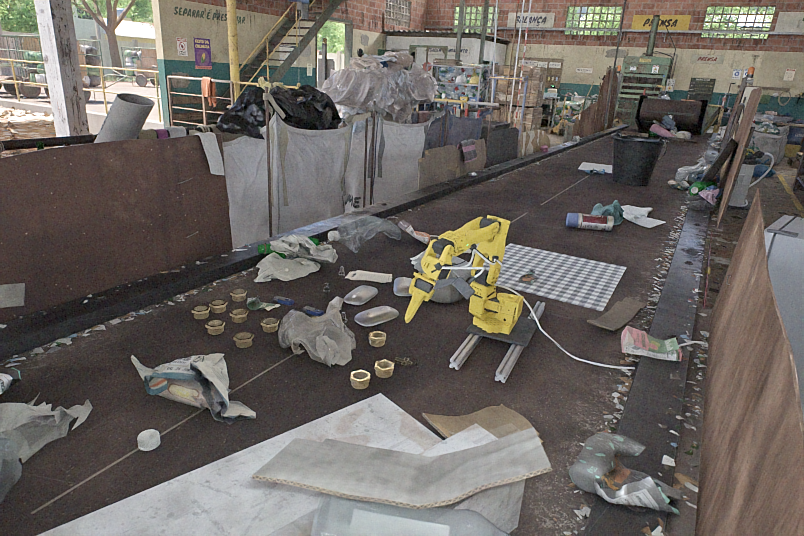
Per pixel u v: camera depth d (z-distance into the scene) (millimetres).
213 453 806
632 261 1803
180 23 10460
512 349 1127
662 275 1681
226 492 677
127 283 1299
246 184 3005
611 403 994
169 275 1362
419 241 1877
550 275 1625
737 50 14474
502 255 1145
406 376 1041
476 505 619
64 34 9051
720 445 696
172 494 669
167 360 1046
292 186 3065
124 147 1272
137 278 1358
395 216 2181
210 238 1541
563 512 736
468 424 902
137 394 935
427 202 2449
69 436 823
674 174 3672
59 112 9451
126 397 925
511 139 3669
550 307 1398
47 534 603
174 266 1449
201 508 650
